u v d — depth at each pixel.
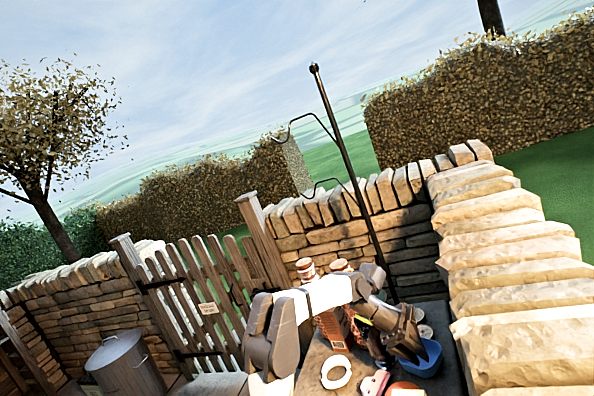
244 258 1.864
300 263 1.009
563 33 3.889
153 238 7.239
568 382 0.391
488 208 0.847
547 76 3.996
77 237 7.248
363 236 1.634
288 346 0.526
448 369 0.780
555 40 3.975
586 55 3.826
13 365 2.730
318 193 1.766
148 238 7.312
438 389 0.741
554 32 4.104
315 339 1.077
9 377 2.722
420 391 0.568
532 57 3.997
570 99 4.001
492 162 1.270
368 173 6.354
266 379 0.506
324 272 1.805
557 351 0.403
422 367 0.806
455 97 4.365
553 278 0.565
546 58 3.966
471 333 0.477
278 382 0.518
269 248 1.759
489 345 0.446
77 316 2.755
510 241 0.703
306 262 1.003
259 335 0.555
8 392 2.750
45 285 2.768
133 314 2.484
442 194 1.061
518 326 0.450
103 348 2.214
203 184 6.253
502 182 0.960
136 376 2.182
